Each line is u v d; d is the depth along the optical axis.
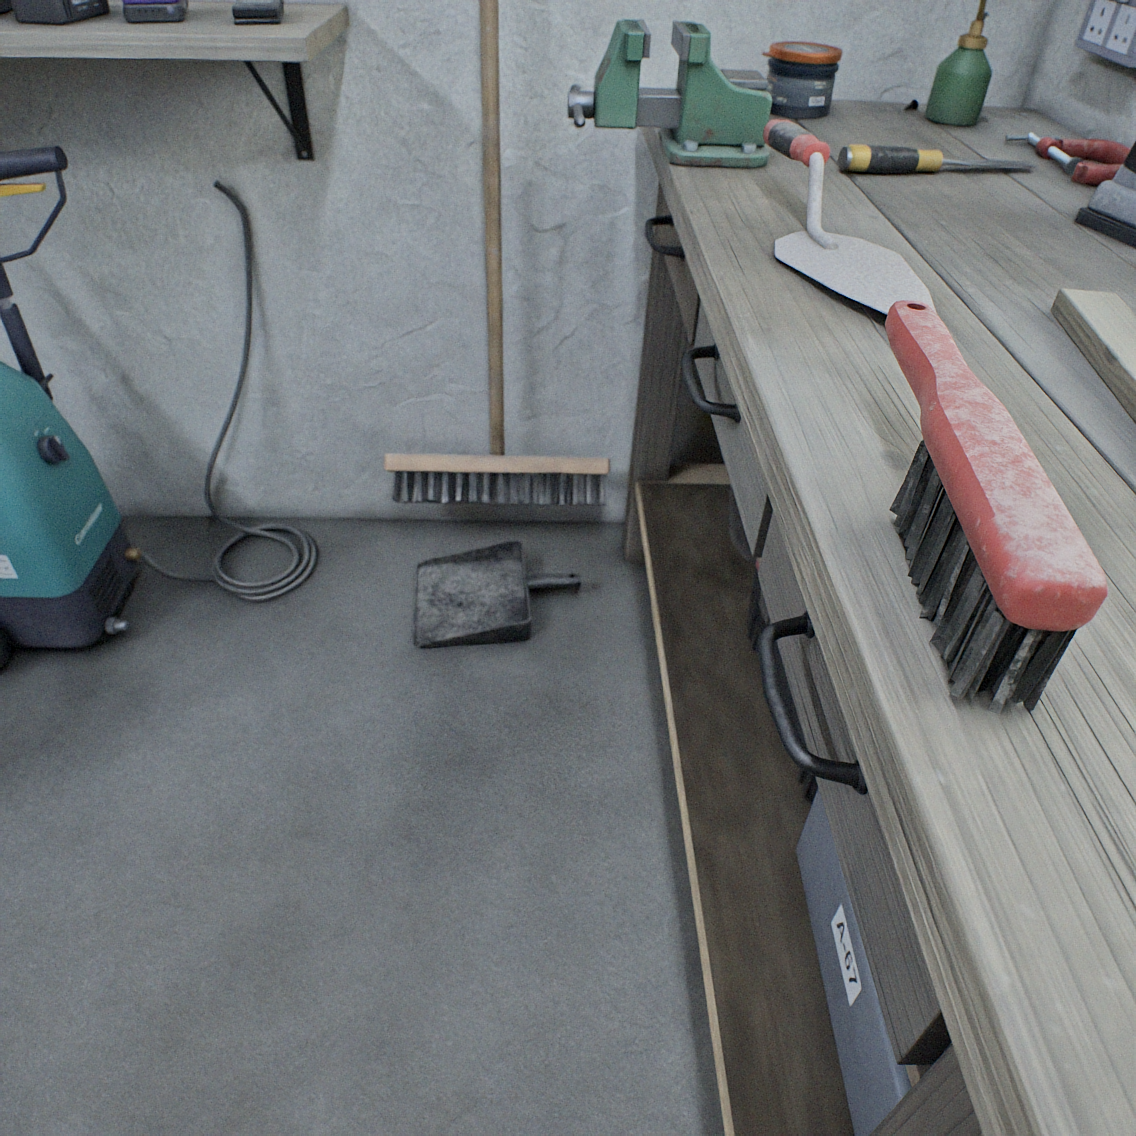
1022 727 0.372
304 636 1.639
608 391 1.728
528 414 1.760
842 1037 0.881
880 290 0.716
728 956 0.973
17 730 1.445
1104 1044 0.271
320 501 1.895
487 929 1.210
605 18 1.300
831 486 0.509
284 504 1.898
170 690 1.525
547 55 1.332
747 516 0.773
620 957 1.186
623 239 1.526
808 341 0.658
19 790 1.355
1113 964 0.292
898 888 0.443
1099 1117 0.255
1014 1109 0.268
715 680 1.297
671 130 1.080
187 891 1.237
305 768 1.408
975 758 0.358
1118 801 0.343
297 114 1.375
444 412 1.753
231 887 1.244
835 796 0.538
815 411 0.576
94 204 1.465
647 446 1.643
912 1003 0.424
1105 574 0.454
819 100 1.205
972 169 1.052
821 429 0.558
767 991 0.944
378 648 1.622
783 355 0.638
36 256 1.522
